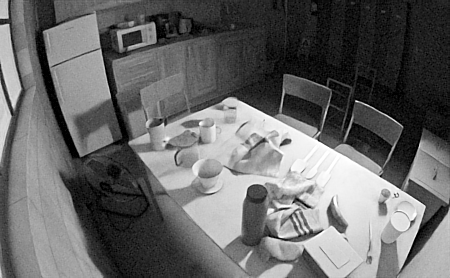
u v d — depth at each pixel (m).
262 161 1.037
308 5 4.421
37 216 0.457
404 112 2.876
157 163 1.097
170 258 1.384
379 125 1.376
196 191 0.951
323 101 1.714
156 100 1.870
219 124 1.360
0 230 0.297
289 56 4.630
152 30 2.331
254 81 3.680
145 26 2.285
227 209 0.870
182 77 1.955
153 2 2.607
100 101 2.143
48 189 0.724
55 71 1.651
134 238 1.504
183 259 1.382
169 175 1.030
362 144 2.312
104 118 2.247
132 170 2.122
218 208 0.875
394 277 0.495
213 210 0.868
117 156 2.293
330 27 3.812
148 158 1.128
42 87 1.550
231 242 0.745
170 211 1.736
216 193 0.940
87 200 1.776
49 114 1.585
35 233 0.378
